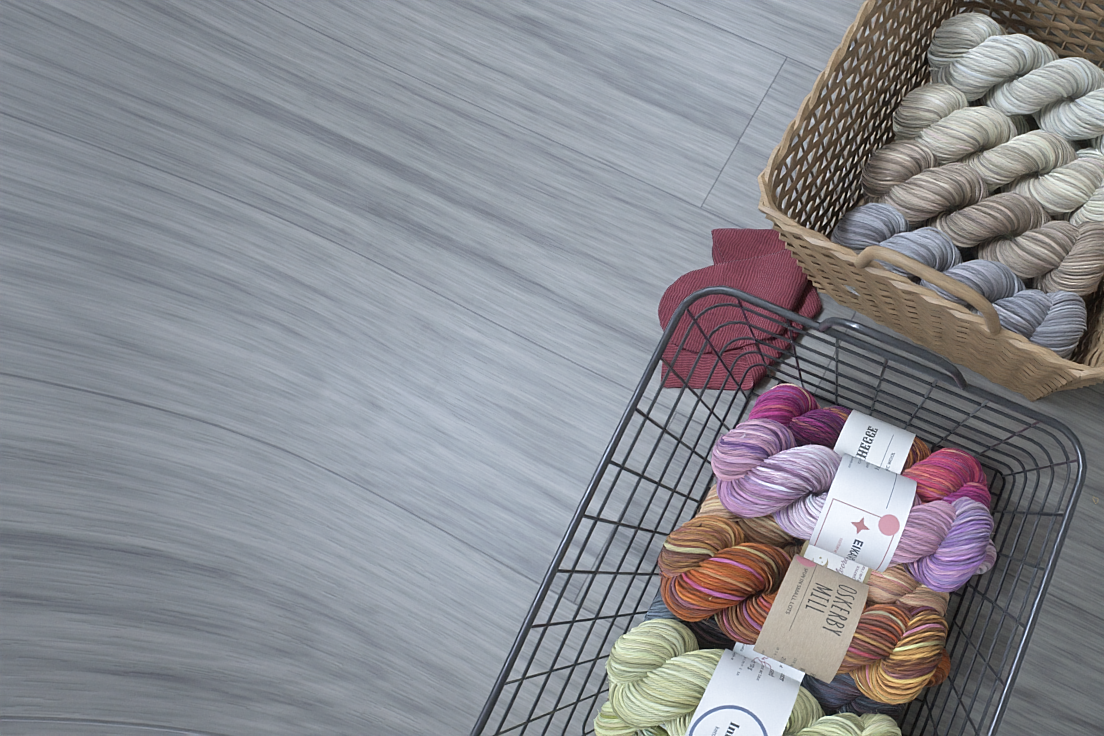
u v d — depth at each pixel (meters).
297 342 0.660
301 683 0.600
